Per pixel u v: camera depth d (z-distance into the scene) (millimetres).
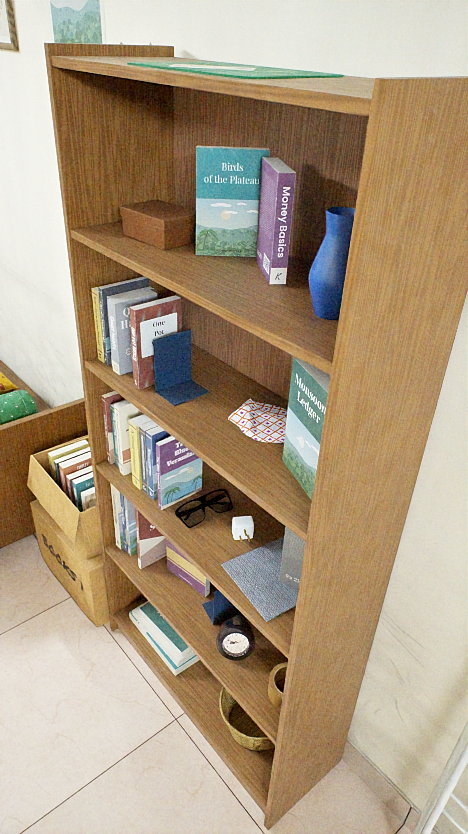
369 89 743
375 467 999
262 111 1125
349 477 955
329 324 926
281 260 1038
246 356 1415
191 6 1202
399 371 904
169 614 1625
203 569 1343
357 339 792
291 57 1057
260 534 1442
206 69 899
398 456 1038
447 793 1265
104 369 1436
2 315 2782
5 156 2154
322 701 1368
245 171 1095
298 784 1542
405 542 1239
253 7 1085
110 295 1366
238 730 1683
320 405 971
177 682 1801
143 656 1887
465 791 1355
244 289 1035
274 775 1405
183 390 1364
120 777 1649
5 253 2481
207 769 1676
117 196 1328
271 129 1123
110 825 1550
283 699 1243
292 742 1361
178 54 1278
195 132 1291
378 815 1595
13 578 2218
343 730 1587
